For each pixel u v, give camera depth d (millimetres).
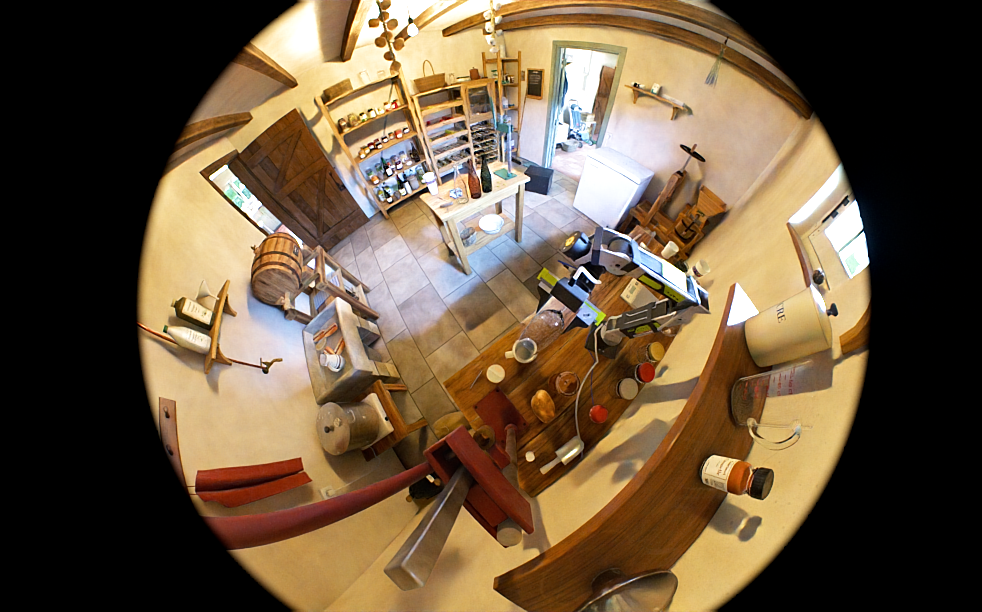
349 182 1865
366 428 811
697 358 459
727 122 536
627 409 610
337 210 1948
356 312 1592
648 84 832
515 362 708
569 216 2254
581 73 2146
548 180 2214
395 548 458
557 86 1546
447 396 1451
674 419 360
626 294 789
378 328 1712
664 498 123
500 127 996
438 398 1443
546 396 592
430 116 1859
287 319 962
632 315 514
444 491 119
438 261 2011
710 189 1082
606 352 691
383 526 591
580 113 2912
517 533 118
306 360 963
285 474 347
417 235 2208
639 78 841
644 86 839
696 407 166
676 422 176
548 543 263
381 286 1915
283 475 342
